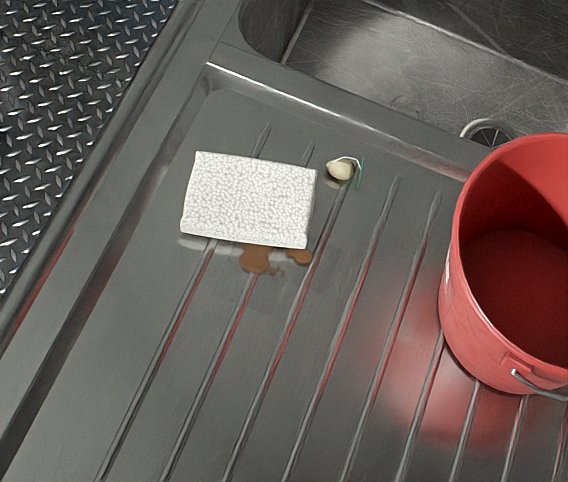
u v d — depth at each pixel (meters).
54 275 0.679
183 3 0.809
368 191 0.793
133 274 0.702
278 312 0.722
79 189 0.707
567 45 1.160
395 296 0.757
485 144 1.135
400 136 0.820
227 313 0.710
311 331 0.723
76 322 0.671
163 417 0.663
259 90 0.801
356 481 0.683
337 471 0.682
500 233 0.805
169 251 0.718
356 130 0.812
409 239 0.784
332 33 1.142
